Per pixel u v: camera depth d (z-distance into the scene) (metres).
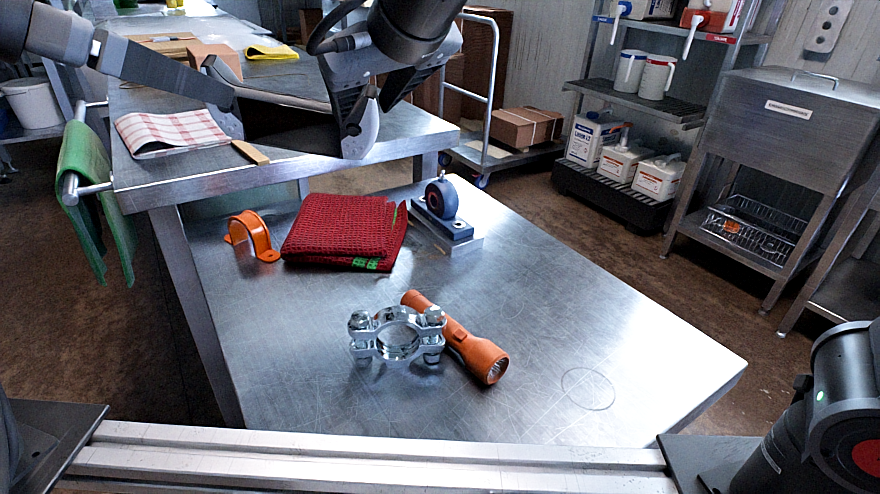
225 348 0.481
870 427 0.209
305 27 5.435
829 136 1.463
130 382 1.417
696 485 0.324
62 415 0.351
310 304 0.547
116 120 0.826
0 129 1.971
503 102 3.553
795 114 1.527
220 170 0.678
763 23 1.956
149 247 2.063
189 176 0.657
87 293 1.771
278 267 0.609
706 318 1.791
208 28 1.620
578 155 2.574
